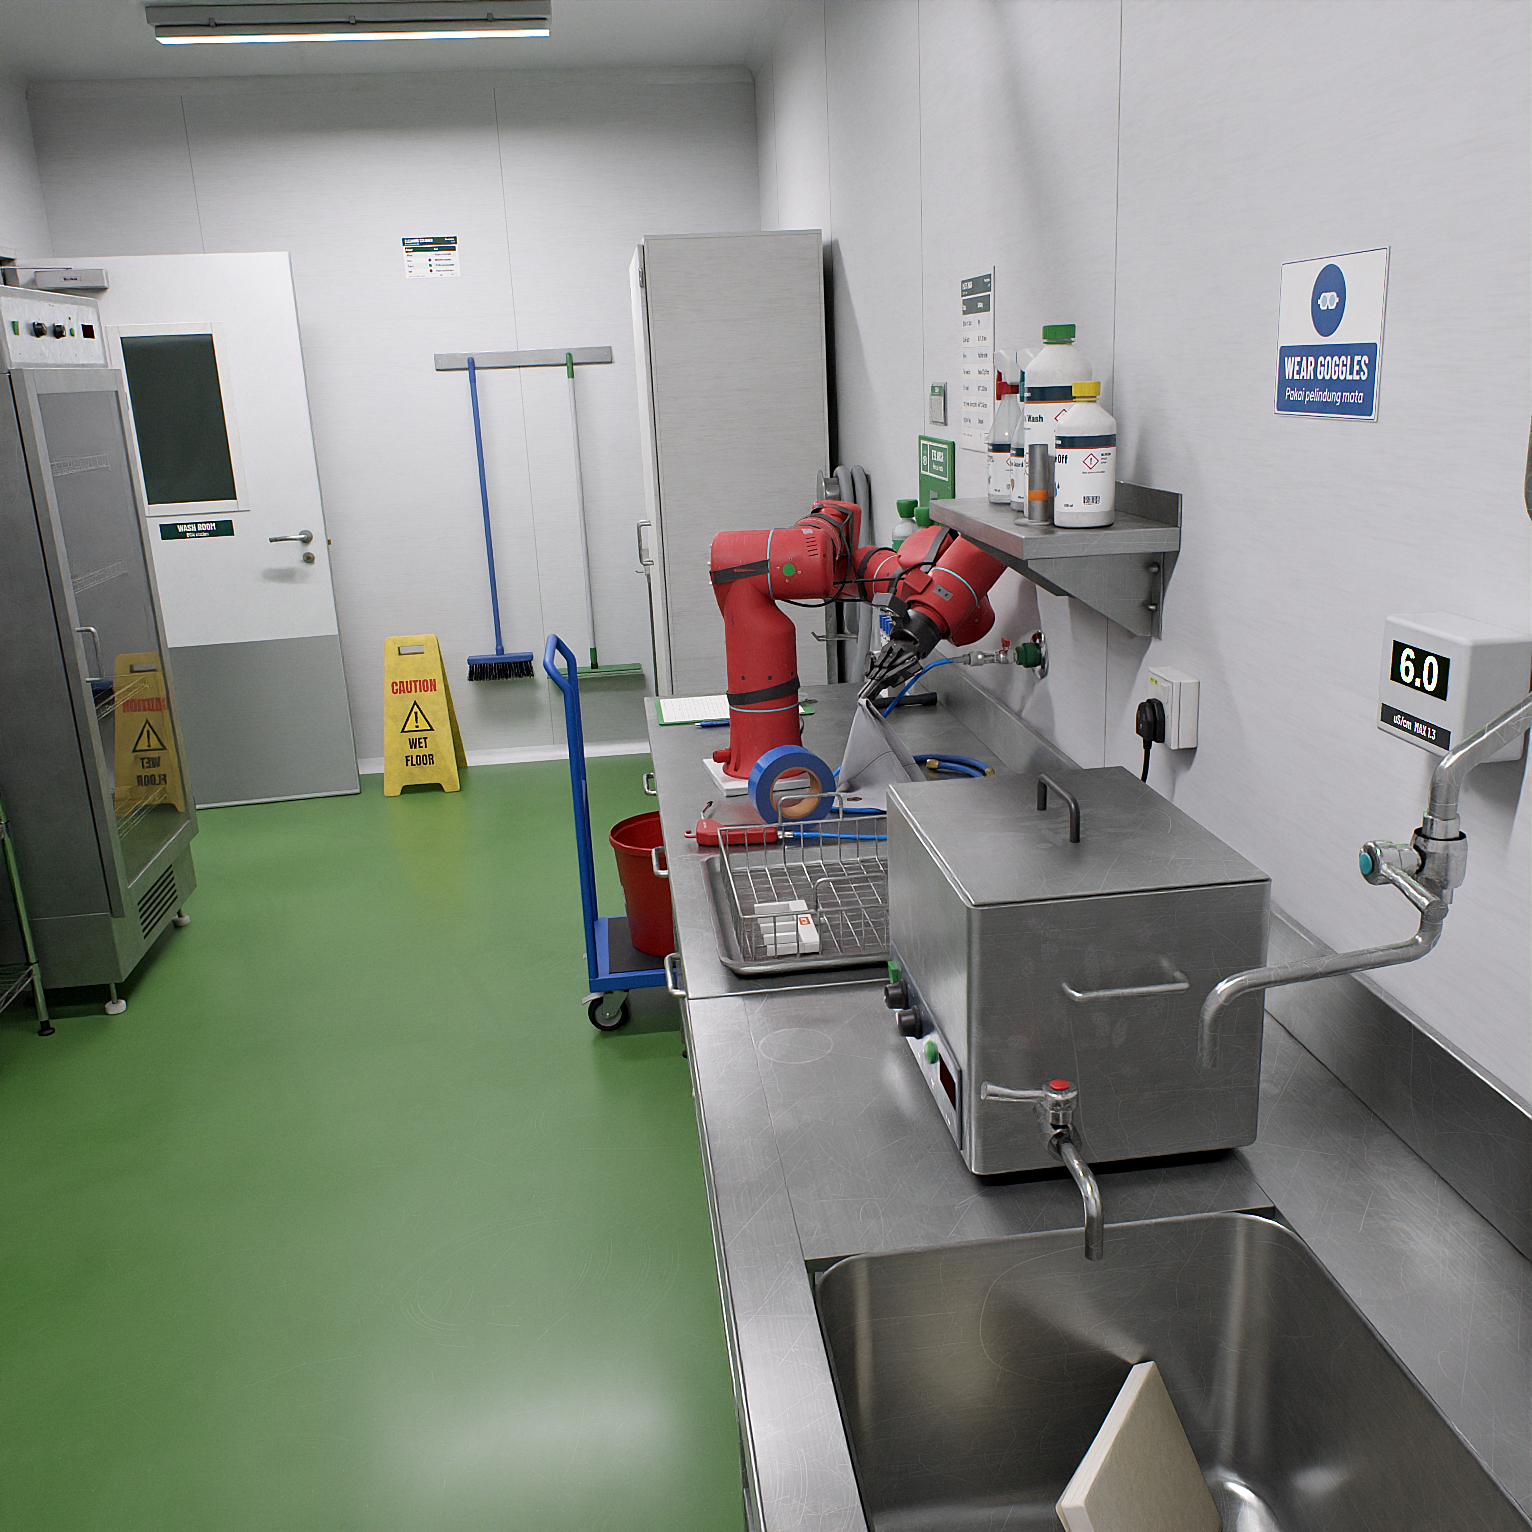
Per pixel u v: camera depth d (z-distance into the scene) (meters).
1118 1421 1.130
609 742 6.061
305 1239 2.714
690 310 3.926
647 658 5.984
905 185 3.036
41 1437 2.229
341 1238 2.712
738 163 5.493
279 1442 2.195
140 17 4.286
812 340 3.989
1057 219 2.080
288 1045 3.515
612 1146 2.989
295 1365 2.366
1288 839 1.500
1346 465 1.325
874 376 3.533
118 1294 2.574
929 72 2.758
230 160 5.271
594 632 5.926
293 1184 2.902
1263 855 1.562
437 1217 2.765
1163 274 1.712
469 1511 2.045
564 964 3.920
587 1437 2.176
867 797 2.355
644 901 3.468
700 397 3.994
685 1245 2.641
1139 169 1.761
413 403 5.587
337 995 3.789
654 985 3.437
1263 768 1.546
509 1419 2.221
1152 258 1.742
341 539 5.695
